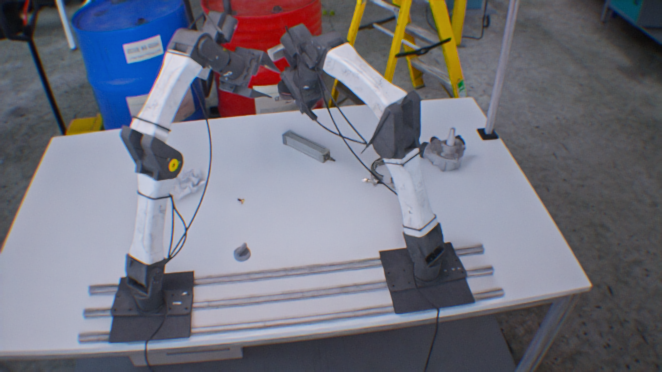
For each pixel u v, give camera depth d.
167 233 1.360
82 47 2.103
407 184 1.047
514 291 1.182
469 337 1.747
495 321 1.794
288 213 1.411
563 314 1.288
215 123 1.767
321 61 1.042
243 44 2.107
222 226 1.377
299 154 1.617
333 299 1.184
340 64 1.012
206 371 1.668
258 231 1.360
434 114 1.780
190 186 1.466
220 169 1.568
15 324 1.121
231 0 2.222
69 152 1.663
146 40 2.063
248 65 1.111
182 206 1.442
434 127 1.718
